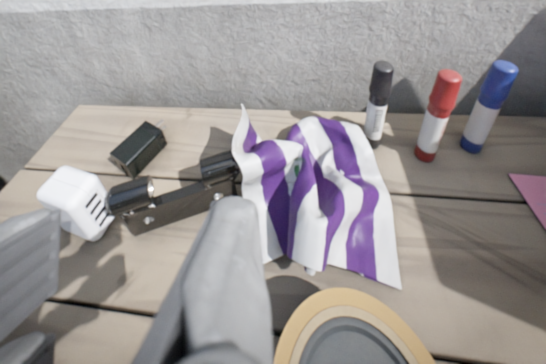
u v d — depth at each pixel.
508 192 0.274
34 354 0.067
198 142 0.360
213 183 0.269
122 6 0.378
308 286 0.227
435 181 0.290
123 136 0.381
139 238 0.269
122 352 0.205
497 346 0.191
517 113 0.387
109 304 0.229
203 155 0.343
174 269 0.245
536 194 0.268
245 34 0.376
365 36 0.355
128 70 0.438
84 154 0.361
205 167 0.263
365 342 0.167
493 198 0.271
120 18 0.388
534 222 0.251
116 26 0.396
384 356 0.162
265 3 0.349
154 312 0.223
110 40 0.411
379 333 0.168
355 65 0.380
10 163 0.632
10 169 0.647
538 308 0.204
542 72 0.350
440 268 0.229
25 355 0.066
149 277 0.242
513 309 0.205
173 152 0.351
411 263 0.234
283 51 0.383
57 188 0.250
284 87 0.416
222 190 0.276
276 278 0.233
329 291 0.185
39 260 0.070
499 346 0.191
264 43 0.380
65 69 0.454
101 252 0.262
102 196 0.267
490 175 0.290
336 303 0.180
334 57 0.377
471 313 0.205
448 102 0.261
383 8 0.333
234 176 0.271
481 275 0.223
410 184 0.290
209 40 0.389
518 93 0.370
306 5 0.344
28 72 0.469
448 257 0.235
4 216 0.300
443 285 0.220
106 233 0.276
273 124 0.375
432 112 0.277
